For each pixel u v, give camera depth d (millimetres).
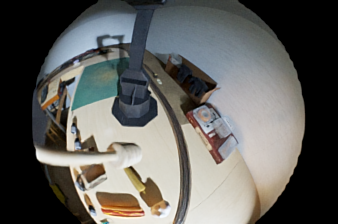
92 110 345
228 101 405
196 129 404
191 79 452
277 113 186
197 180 287
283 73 101
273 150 209
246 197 235
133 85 292
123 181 234
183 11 330
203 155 353
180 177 284
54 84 361
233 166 344
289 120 123
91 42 740
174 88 558
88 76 468
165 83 569
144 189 236
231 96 381
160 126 388
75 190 548
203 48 401
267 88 207
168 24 504
